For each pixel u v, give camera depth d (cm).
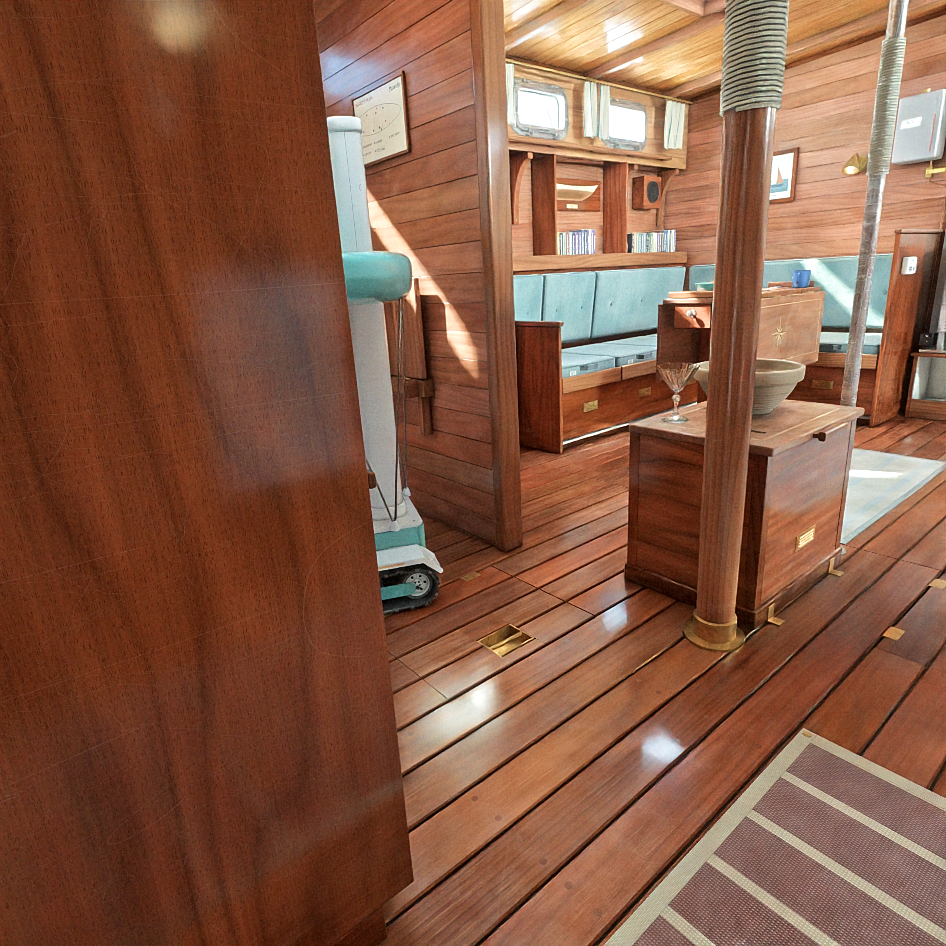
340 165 150.3
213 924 66.7
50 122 44.8
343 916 78.7
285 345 59.3
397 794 80.7
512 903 88.6
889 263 347.6
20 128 43.8
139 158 48.7
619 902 87.8
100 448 50.9
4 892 52.8
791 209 388.8
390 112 195.2
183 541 56.7
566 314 374.8
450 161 179.6
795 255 393.3
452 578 186.6
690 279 444.0
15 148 43.8
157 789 59.7
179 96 49.6
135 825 59.0
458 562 197.0
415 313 202.8
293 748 68.9
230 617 61.1
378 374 165.3
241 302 55.9
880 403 323.6
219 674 61.5
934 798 101.1
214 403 56.1
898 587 166.8
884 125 153.8
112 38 46.1
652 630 153.6
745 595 151.0
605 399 326.2
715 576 140.9
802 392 349.5
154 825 60.2
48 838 54.2
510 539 201.4
